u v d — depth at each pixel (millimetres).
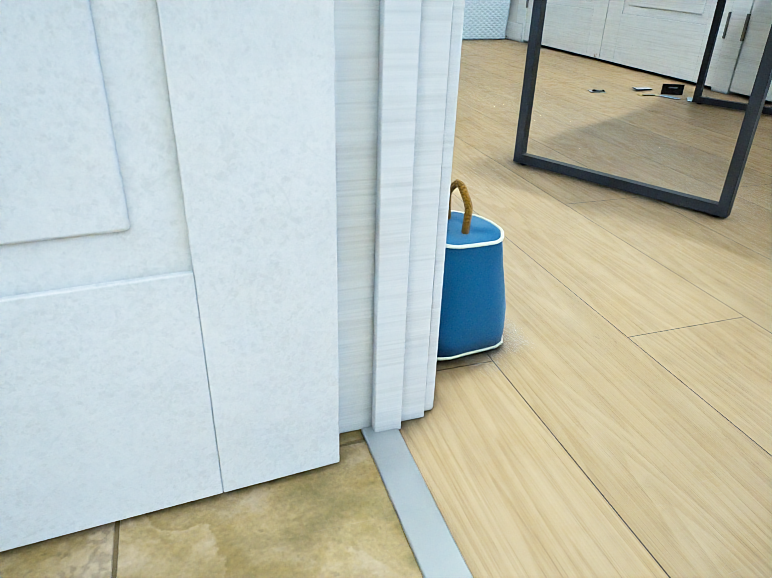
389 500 539
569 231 1088
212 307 447
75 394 437
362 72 456
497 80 2430
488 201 1211
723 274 952
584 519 526
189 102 379
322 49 395
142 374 450
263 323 469
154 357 448
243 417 502
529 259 981
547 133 1703
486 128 1734
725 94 2296
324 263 466
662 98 2194
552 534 511
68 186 376
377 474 566
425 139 496
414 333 583
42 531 478
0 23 327
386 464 573
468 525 517
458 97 2111
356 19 437
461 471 571
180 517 517
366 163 490
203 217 415
